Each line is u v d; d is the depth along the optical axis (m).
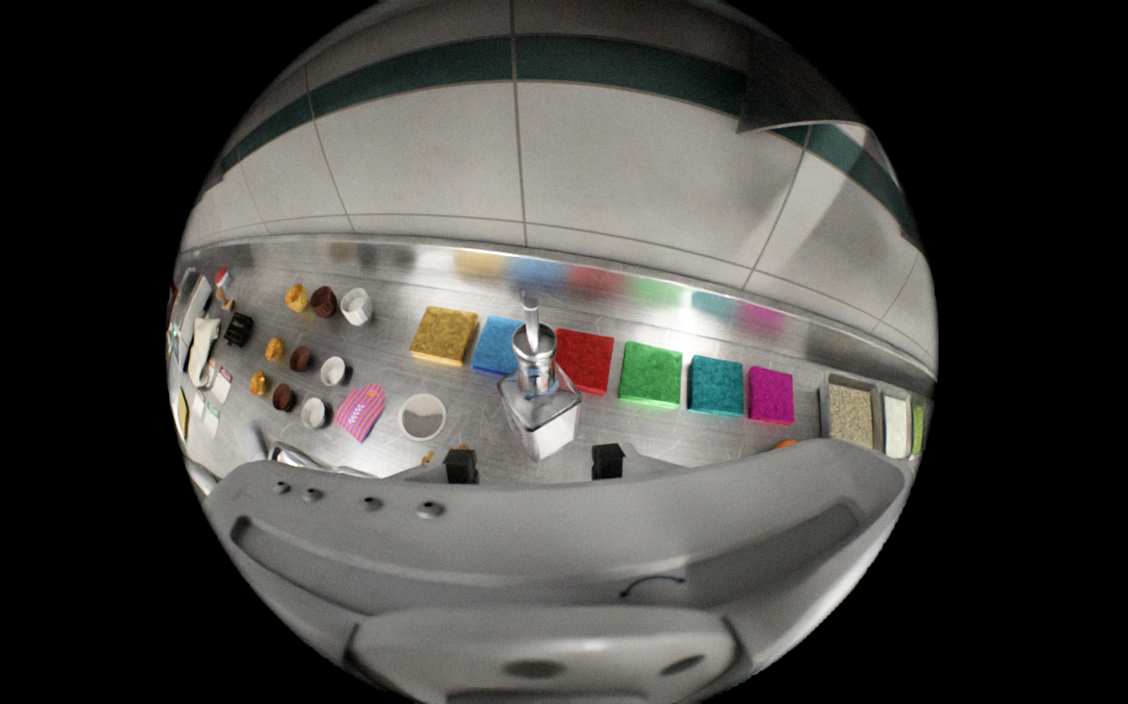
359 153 0.371
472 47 0.237
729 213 0.352
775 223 0.338
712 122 0.263
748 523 0.057
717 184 0.325
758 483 0.072
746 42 0.157
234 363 0.499
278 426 0.441
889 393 0.427
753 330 0.477
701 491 0.074
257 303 0.579
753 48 0.153
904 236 0.213
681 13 0.157
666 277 0.450
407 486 0.081
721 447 0.434
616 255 0.459
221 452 0.395
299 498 0.064
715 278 0.445
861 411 0.424
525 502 0.076
